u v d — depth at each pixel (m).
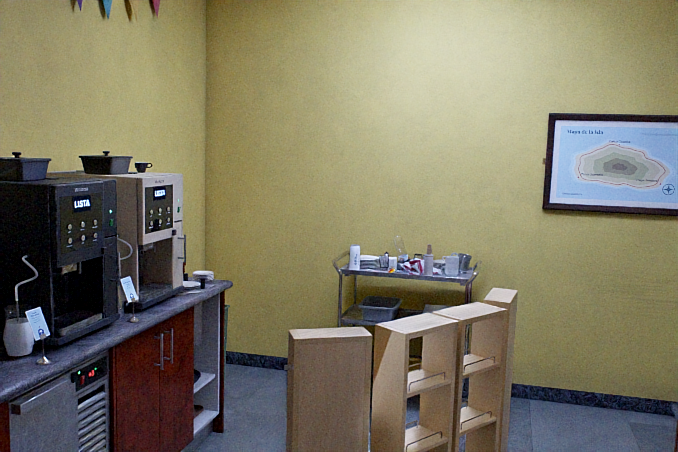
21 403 2.164
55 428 2.387
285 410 4.205
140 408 2.941
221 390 3.818
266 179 4.795
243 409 4.200
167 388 3.172
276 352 4.937
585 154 4.240
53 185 2.372
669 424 4.169
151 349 3.003
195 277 3.712
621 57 4.130
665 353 4.273
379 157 4.575
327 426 1.928
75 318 2.614
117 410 2.762
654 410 4.325
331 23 4.546
